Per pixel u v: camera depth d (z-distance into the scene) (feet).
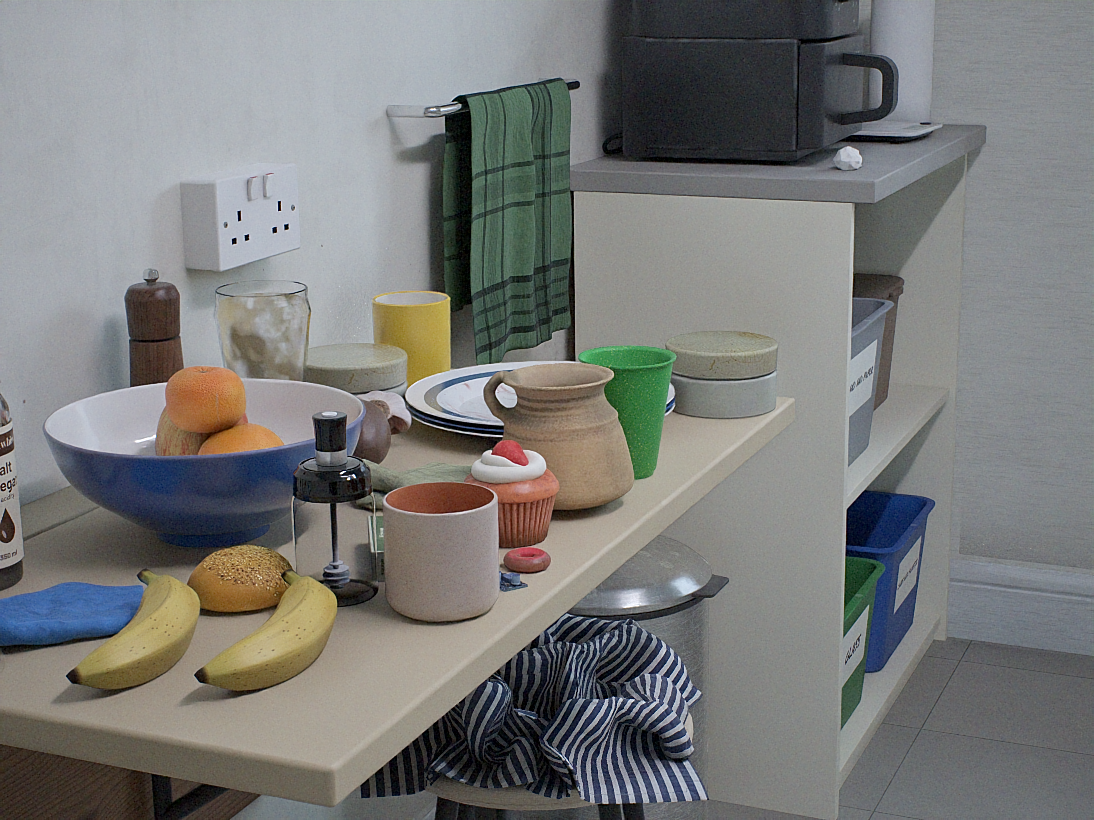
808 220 7.931
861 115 8.478
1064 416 10.250
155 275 5.299
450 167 7.093
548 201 7.667
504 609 4.259
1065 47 9.800
